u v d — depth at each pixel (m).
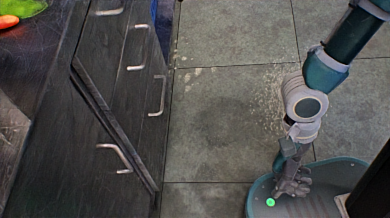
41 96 0.465
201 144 1.364
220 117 1.421
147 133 0.972
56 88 0.499
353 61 1.485
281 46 1.584
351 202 0.857
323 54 0.545
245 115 1.410
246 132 1.367
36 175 0.479
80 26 0.581
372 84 1.411
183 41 1.686
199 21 1.747
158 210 1.243
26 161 0.425
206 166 1.310
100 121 0.713
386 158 0.642
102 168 0.715
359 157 1.253
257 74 1.516
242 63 1.561
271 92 1.455
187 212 1.225
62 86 0.516
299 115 0.587
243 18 1.716
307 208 0.940
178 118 1.445
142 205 0.990
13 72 0.496
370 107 1.356
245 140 1.348
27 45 0.524
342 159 1.004
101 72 0.664
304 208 0.942
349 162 0.996
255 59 1.564
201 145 1.361
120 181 0.817
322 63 0.543
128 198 0.871
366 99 1.377
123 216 0.832
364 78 1.431
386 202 0.686
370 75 1.435
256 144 1.332
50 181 0.523
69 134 0.583
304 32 1.611
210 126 1.403
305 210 0.938
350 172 0.980
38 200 0.491
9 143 0.430
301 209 0.942
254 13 1.724
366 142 1.280
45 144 0.503
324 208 0.935
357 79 1.433
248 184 1.251
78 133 0.615
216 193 1.248
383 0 0.470
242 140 1.350
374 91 1.392
